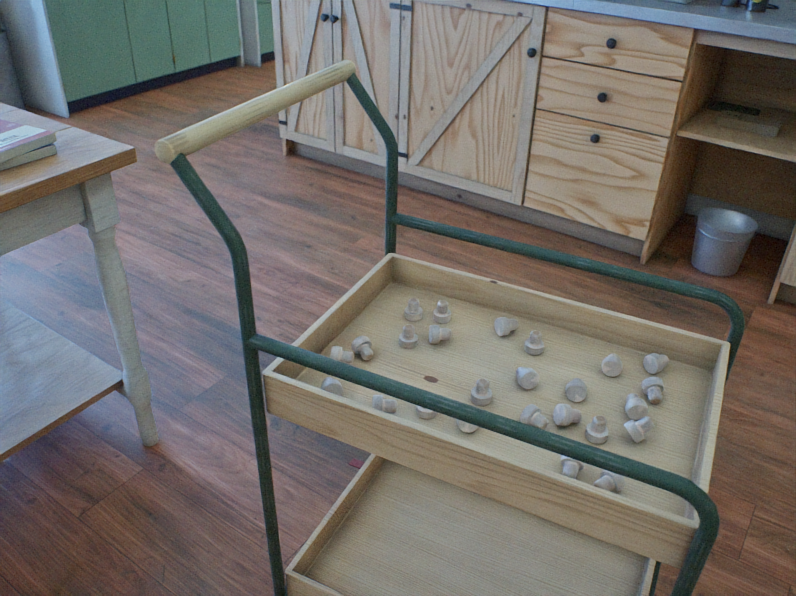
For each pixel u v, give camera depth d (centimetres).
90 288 236.0
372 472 147.1
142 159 335.2
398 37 273.0
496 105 262.8
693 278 251.1
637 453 93.2
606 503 80.1
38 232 130.3
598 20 227.4
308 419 97.4
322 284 241.6
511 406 100.7
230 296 233.8
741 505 162.0
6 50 369.3
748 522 157.7
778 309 234.8
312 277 245.4
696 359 108.7
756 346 216.3
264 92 432.1
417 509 141.2
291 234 272.4
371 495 144.1
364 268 251.5
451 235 119.8
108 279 146.5
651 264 259.0
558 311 116.0
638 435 93.1
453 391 103.3
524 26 241.9
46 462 168.5
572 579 127.9
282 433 179.5
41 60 375.7
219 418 183.6
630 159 242.2
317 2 287.7
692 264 259.8
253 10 463.1
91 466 167.9
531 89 250.9
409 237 272.5
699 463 88.3
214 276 244.5
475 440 94.7
